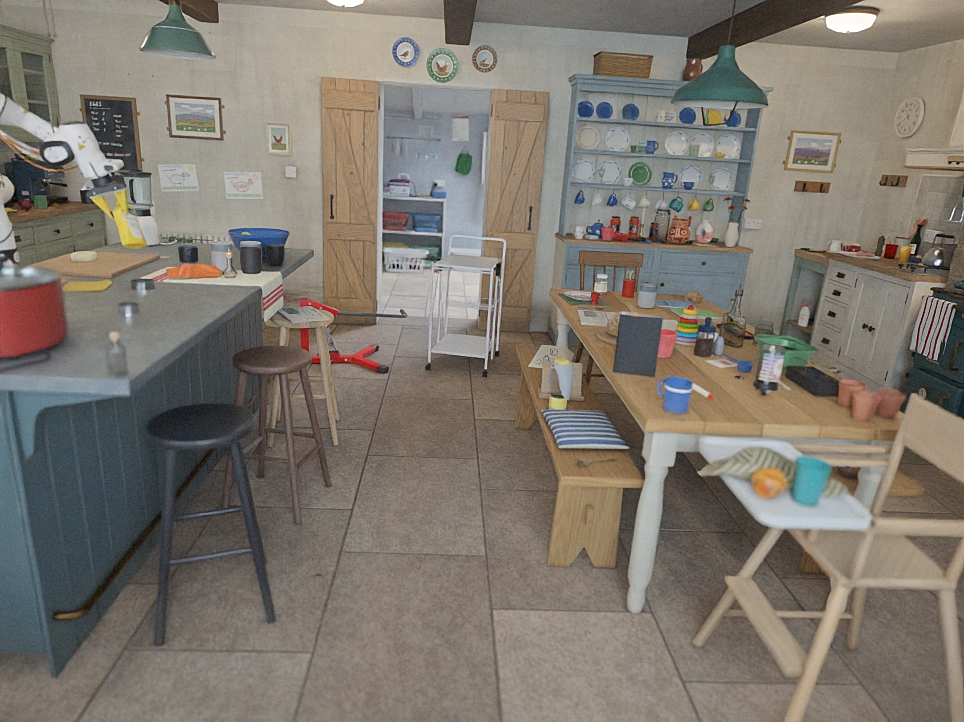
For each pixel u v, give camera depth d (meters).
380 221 5.696
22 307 1.601
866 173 5.542
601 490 2.392
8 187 2.242
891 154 5.298
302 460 2.708
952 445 1.628
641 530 2.149
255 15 4.986
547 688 1.910
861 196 5.598
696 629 2.194
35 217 4.419
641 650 2.083
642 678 1.969
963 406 3.632
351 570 2.388
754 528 2.837
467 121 8.423
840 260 4.887
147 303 2.243
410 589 2.305
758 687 1.963
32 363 1.588
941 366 3.738
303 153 5.306
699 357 2.625
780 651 1.674
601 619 2.213
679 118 5.293
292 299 5.670
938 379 3.770
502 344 5.378
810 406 2.148
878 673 2.048
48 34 4.950
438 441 3.498
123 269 2.699
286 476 3.034
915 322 4.226
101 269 2.650
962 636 2.239
